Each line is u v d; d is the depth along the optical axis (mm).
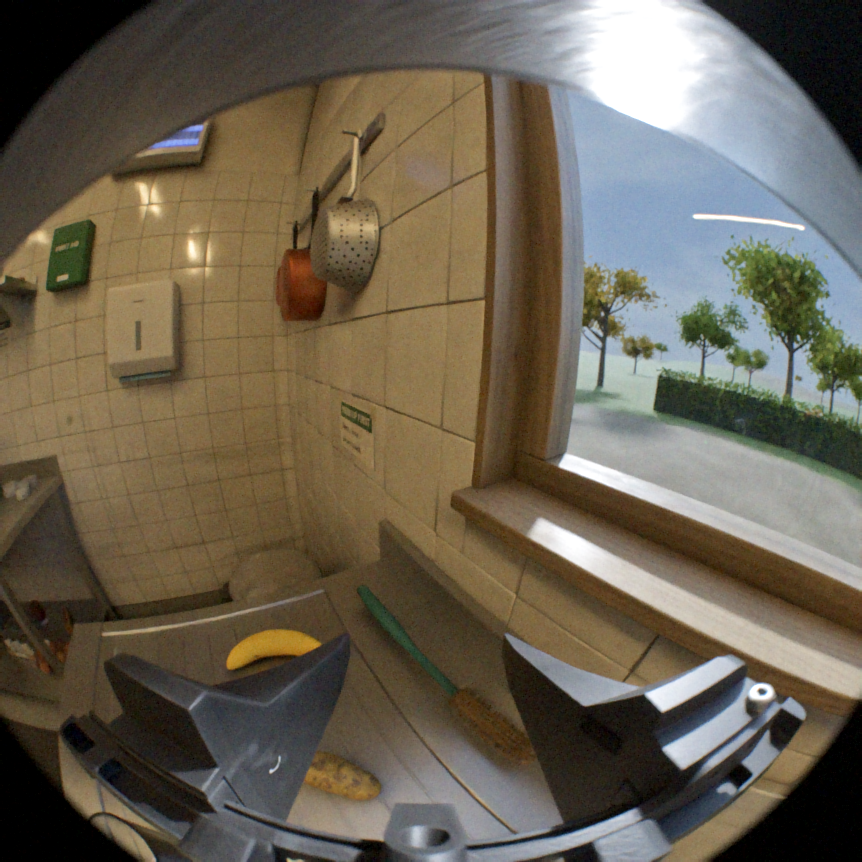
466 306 310
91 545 784
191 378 1000
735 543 155
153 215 686
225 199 847
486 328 292
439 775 187
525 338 318
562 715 50
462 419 341
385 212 421
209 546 1177
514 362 317
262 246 1015
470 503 304
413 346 404
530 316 313
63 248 422
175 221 757
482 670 325
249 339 1105
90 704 109
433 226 332
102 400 767
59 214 360
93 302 641
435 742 226
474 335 307
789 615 87
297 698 56
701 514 197
